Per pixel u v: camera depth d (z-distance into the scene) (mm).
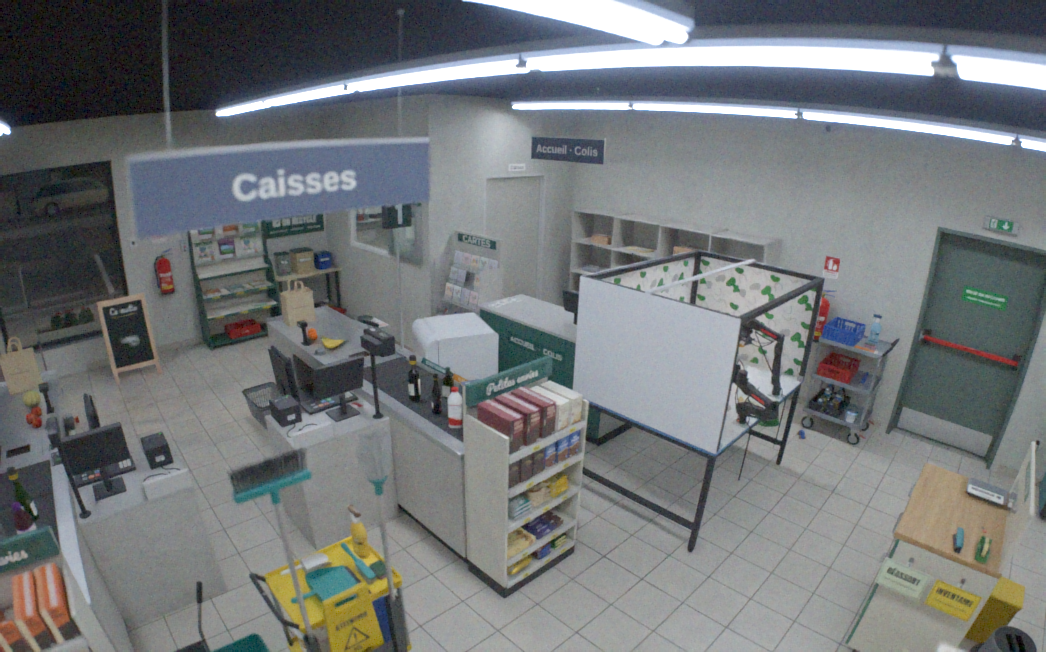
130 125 5282
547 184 6667
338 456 3272
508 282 6753
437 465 3178
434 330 4507
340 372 3354
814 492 4008
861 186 4547
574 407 3003
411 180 1725
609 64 1932
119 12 1159
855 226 4680
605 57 1852
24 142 4507
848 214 4701
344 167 1554
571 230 7198
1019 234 3630
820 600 2944
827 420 5116
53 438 2046
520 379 3035
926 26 1124
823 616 2820
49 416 3026
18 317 7123
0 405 3079
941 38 1111
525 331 4972
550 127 6434
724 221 5658
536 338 4890
